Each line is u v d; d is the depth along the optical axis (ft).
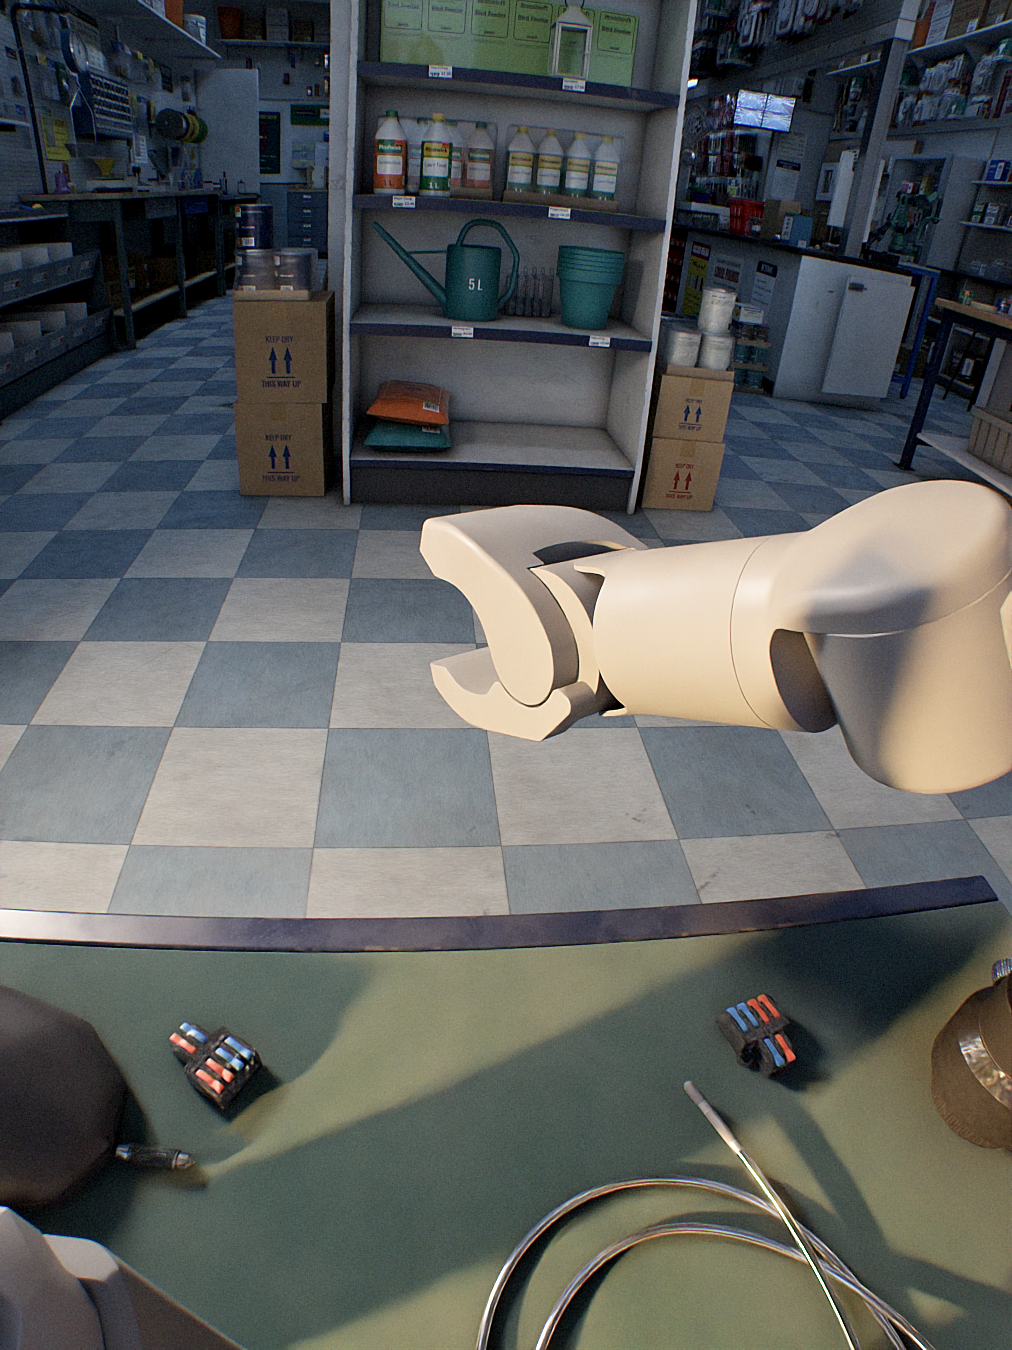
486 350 8.153
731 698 0.773
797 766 4.695
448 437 7.470
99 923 1.117
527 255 7.601
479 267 6.700
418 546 6.822
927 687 0.588
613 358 8.357
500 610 1.006
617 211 7.416
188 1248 0.756
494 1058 1.016
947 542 0.561
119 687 4.742
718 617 0.754
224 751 4.346
